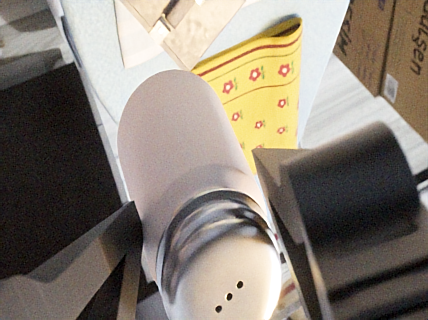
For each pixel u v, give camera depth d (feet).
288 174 0.263
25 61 4.570
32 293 0.318
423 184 9.118
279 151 0.427
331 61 6.562
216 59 1.823
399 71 4.980
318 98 6.851
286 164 0.270
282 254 8.625
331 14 2.005
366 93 7.311
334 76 6.758
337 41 5.829
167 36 1.159
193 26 1.175
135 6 1.083
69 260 0.380
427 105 4.743
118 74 1.674
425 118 4.830
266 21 1.860
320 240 0.250
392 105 5.263
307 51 2.054
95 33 1.555
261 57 1.916
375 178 0.249
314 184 0.256
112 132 5.467
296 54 1.929
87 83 4.309
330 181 0.254
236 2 1.191
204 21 1.181
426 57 4.554
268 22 1.868
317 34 2.028
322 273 0.227
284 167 0.268
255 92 2.010
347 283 0.215
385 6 4.842
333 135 7.497
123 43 1.611
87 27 1.532
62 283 0.353
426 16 4.397
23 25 4.388
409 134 8.515
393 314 0.200
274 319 5.148
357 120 7.578
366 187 0.250
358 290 0.216
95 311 0.438
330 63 6.574
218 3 1.170
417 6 4.465
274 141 2.190
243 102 2.015
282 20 1.896
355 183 0.251
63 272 0.357
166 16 1.114
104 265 0.420
